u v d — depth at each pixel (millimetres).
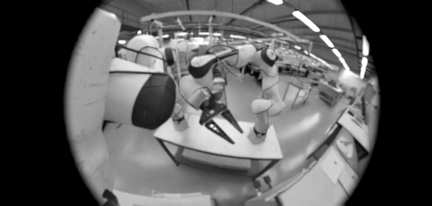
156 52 199
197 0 5358
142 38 178
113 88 61
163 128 782
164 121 123
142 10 4107
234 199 769
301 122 1947
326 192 175
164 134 725
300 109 2479
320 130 1640
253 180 951
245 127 863
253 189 864
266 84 534
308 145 1341
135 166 902
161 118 111
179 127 759
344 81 4894
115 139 1159
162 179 876
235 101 2704
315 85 5149
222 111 414
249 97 2964
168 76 121
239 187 900
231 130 828
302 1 2891
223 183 948
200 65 329
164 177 907
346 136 430
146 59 191
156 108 98
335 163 281
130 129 1478
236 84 3925
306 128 1751
